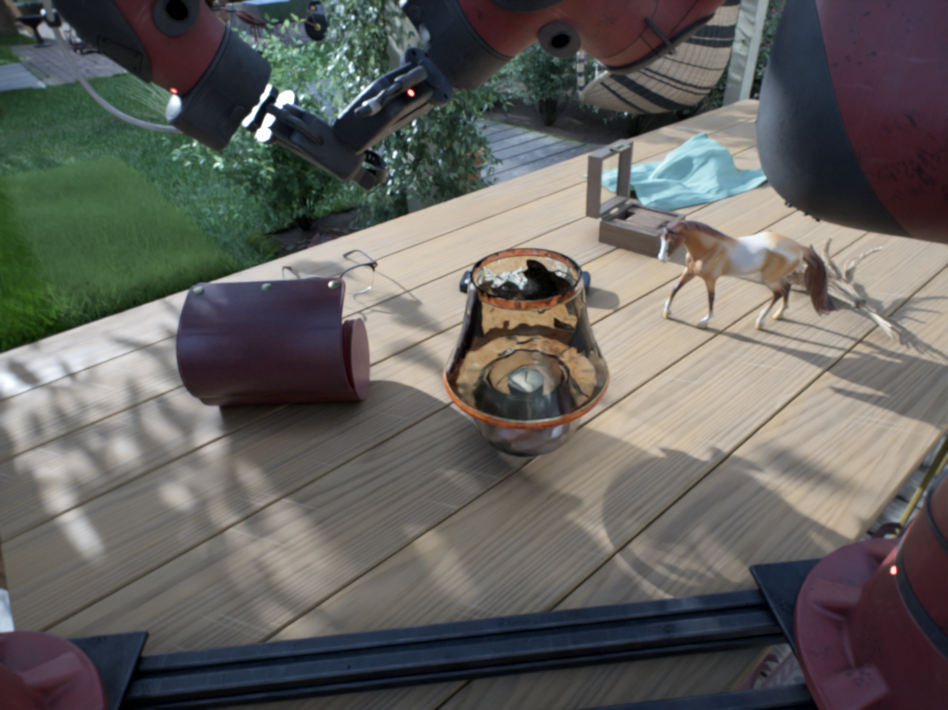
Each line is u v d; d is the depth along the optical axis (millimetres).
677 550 512
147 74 524
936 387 668
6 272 2539
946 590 309
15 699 356
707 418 645
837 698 364
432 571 507
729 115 1631
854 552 449
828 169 324
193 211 3301
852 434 615
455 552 521
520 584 492
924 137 285
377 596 490
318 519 559
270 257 2764
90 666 407
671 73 2941
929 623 322
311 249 1053
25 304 2445
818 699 370
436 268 969
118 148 4457
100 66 7789
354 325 661
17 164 4242
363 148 552
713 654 438
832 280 873
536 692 423
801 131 327
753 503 549
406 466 609
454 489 581
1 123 5257
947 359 708
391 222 1135
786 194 363
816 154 325
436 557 518
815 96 316
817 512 537
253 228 3047
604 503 557
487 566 508
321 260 1015
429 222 1126
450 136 2149
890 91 290
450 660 414
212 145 583
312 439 650
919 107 284
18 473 629
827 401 658
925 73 281
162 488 602
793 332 769
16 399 736
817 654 389
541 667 428
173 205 3371
